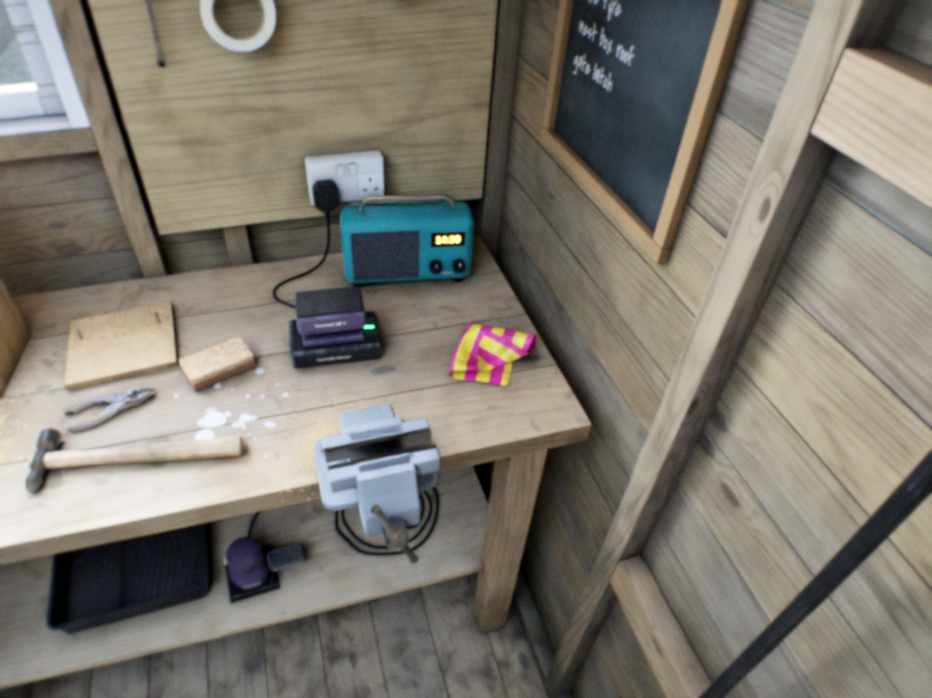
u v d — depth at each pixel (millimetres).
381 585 1409
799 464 636
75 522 818
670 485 870
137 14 919
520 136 1211
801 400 620
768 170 554
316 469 906
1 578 1361
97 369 1013
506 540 1291
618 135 859
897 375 509
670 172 760
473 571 1456
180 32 954
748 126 627
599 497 1134
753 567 735
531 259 1265
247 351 1044
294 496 895
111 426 944
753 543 728
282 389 1022
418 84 1126
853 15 443
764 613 728
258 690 1480
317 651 1559
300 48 1024
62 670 1226
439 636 1605
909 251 480
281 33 1000
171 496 858
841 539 595
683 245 769
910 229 476
